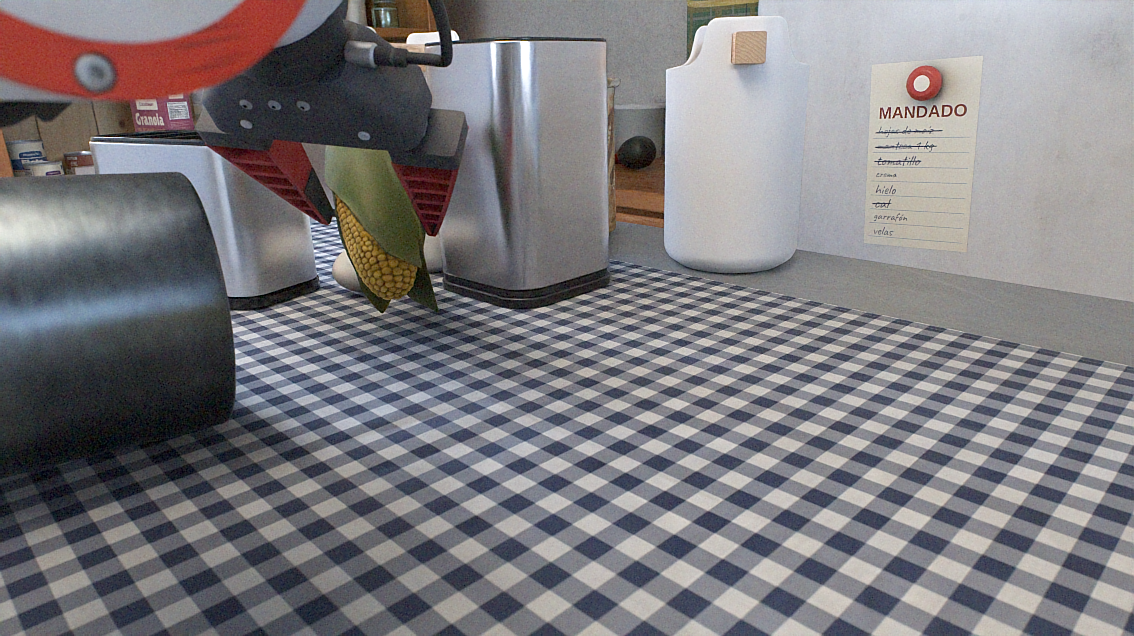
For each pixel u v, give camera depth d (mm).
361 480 329
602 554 274
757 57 568
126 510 310
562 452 348
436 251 654
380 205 465
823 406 388
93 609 252
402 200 475
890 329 499
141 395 316
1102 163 641
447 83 547
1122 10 607
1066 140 656
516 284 556
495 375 440
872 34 753
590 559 271
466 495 315
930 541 276
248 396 420
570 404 399
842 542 277
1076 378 414
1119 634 229
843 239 826
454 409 396
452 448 355
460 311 561
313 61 330
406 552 278
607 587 256
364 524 296
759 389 411
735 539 281
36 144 1610
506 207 539
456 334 512
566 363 455
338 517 301
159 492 323
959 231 737
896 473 323
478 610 247
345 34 345
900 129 754
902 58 737
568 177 557
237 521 300
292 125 368
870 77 764
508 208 539
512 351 477
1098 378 414
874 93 765
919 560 266
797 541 278
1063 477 316
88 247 301
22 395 287
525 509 303
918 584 254
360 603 252
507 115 518
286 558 276
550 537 285
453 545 281
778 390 409
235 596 257
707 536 283
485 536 286
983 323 508
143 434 335
